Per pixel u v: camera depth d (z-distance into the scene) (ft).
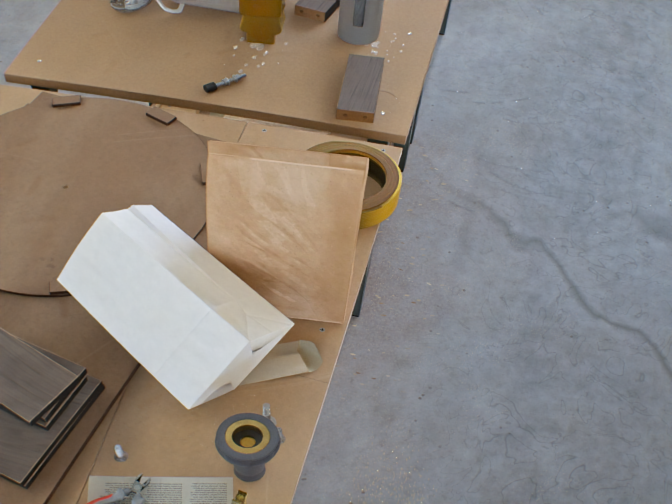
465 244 7.918
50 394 3.964
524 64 9.360
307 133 5.405
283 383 4.422
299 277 4.358
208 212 4.086
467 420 6.921
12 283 4.567
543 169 8.485
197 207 4.913
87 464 4.111
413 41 5.954
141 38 5.861
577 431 6.897
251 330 3.971
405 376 7.127
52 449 4.011
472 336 7.371
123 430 4.227
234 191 3.986
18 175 4.994
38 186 4.952
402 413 6.934
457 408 6.979
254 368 4.441
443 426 6.883
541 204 8.230
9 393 3.953
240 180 3.949
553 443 6.830
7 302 4.520
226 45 5.846
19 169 5.020
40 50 5.765
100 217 4.123
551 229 8.064
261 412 4.324
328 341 4.574
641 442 6.855
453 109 8.895
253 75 5.684
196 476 4.110
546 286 7.696
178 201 4.932
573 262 7.860
